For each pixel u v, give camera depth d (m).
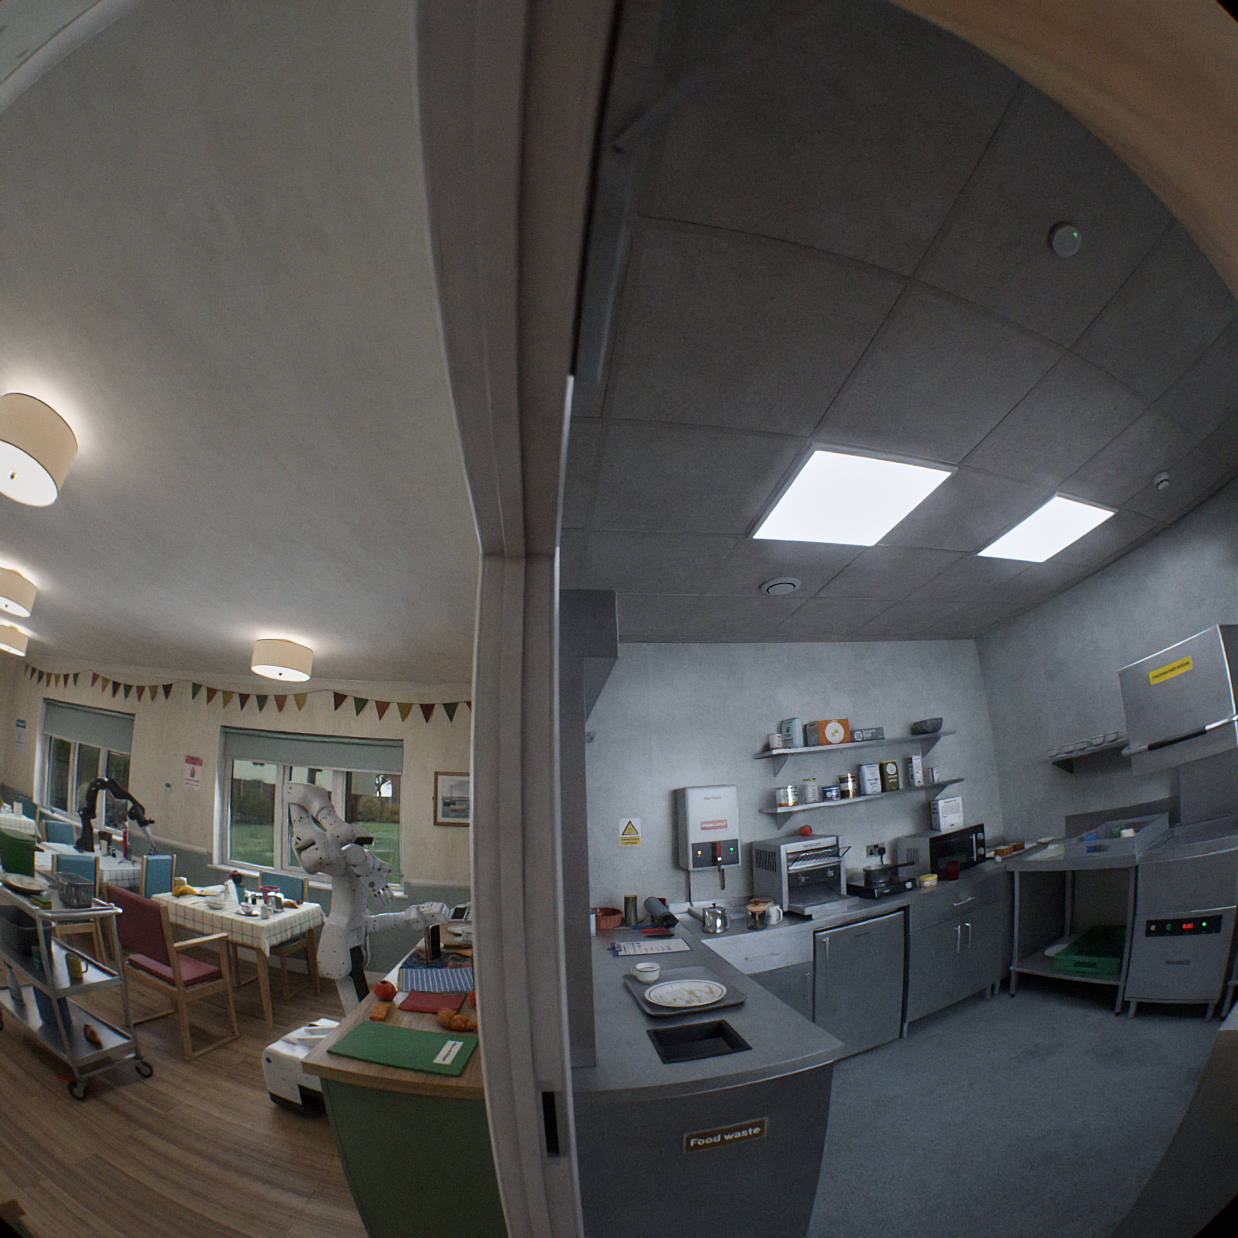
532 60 0.230
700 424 1.374
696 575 2.313
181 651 3.243
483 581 0.973
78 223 0.449
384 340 1.027
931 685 3.334
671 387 1.239
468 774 3.895
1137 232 0.507
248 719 3.799
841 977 2.004
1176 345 0.748
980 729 3.251
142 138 0.367
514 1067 0.636
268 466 1.399
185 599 2.320
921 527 1.906
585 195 0.357
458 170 0.320
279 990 2.600
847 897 2.257
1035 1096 0.878
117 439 1.117
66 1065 0.604
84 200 0.409
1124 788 1.951
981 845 2.459
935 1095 1.240
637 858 2.732
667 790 2.895
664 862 2.738
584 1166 0.689
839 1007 1.939
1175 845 1.363
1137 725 1.516
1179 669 1.299
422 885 3.530
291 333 0.953
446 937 2.054
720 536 1.972
